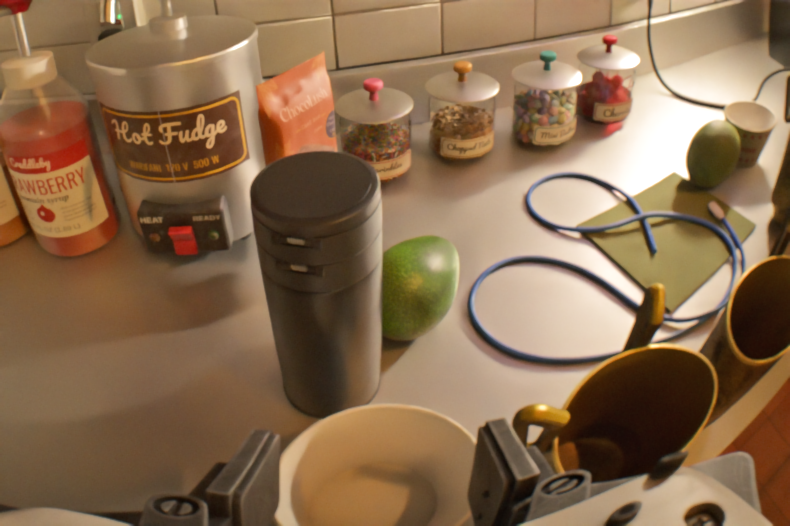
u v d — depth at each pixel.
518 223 0.366
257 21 0.604
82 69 0.617
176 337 0.294
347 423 0.167
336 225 0.176
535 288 0.284
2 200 0.402
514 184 0.425
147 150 0.361
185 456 0.186
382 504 0.135
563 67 0.484
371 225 0.187
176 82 0.349
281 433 0.204
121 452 0.184
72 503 0.128
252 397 0.235
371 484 0.152
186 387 0.245
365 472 0.163
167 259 0.389
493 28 0.608
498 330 0.255
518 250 0.332
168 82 0.348
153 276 0.366
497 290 0.294
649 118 0.470
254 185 0.210
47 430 0.191
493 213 0.389
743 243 0.208
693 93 0.489
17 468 0.146
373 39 0.610
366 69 0.590
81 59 0.614
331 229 0.176
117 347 0.281
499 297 0.286
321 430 0.162
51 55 0.402
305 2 0.599
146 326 0.305
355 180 0.203
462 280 0.315
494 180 0.441
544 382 0.195
